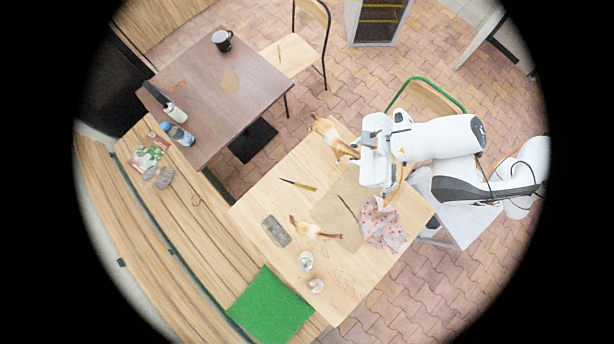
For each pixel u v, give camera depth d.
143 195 1.223
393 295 1.436
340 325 1.379
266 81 1.120
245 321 0.951
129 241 0.869
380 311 1.403
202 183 1.247
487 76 2.008
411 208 0.918
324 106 1.899
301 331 1.006
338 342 1.341
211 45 1.204
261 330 0.929
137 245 0.893
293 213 0.917
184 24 2.244
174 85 1.122
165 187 1.239
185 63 1.167
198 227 1.169
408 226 0.895
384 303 1.420
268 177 0.965
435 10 2.292
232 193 1.671
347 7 1.964
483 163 1.728
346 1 1.980
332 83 1.971
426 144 0.419
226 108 1.073
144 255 0.884
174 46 2.143
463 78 1.994
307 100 1.918
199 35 2.180
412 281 1.462
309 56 1.514
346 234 0.885
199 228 1.168
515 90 1.963
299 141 1.799
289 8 2.280
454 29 2.202
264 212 0.918
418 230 0.889
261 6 2.298
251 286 1.020
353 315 1.399
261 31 2.176
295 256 0.864
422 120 1.852
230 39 1.185
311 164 0.982
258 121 1.825
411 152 0.444
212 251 1.130
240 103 1.081
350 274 0.840
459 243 0.984
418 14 2.262
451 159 0.437
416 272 1.481
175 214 1.190
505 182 0.401
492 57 2.090
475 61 2.065
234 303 1.007
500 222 1.571
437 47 2.111
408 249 1.533
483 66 2.047
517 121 1.852
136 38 1.915
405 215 0.910
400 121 0.480
